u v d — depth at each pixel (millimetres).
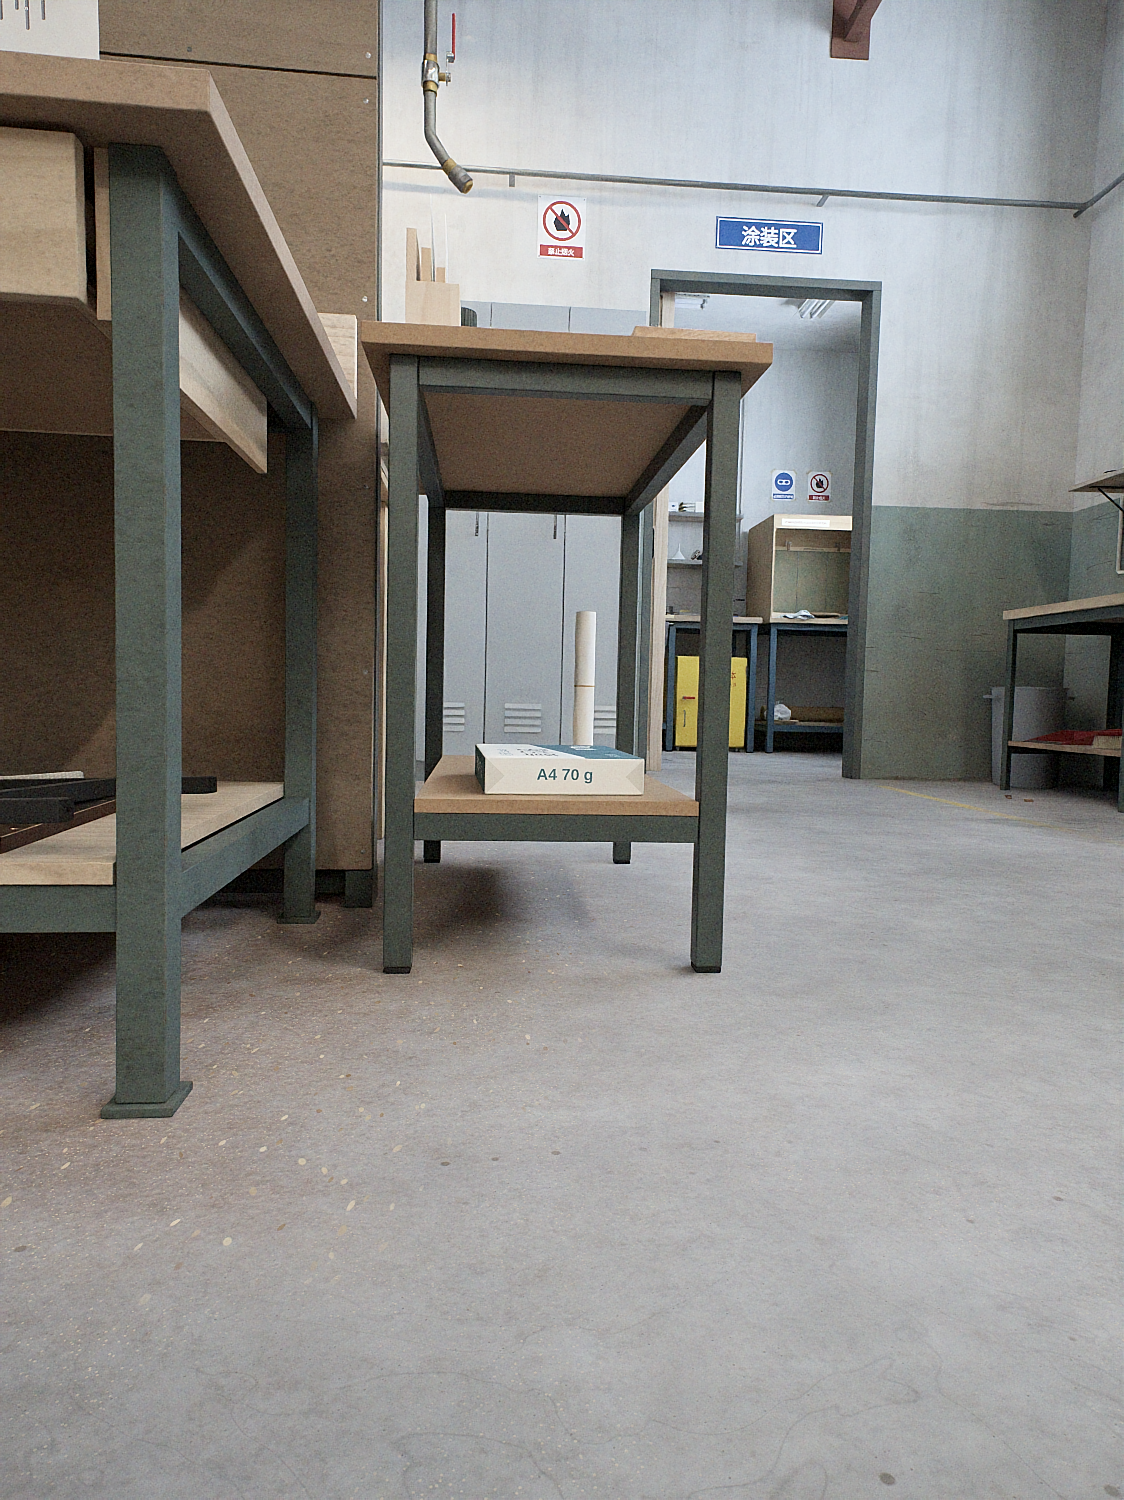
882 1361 528
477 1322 551
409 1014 1062
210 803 1201
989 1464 461
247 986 1149
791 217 4144
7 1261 603
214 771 1537
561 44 4025
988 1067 950
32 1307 559
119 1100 804
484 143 4021
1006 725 3916
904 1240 644
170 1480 442
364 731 1553
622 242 4091
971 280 4225
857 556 4291
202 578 1519
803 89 4118
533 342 1149
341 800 1557
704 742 1225
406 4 3965
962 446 4265
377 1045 968
